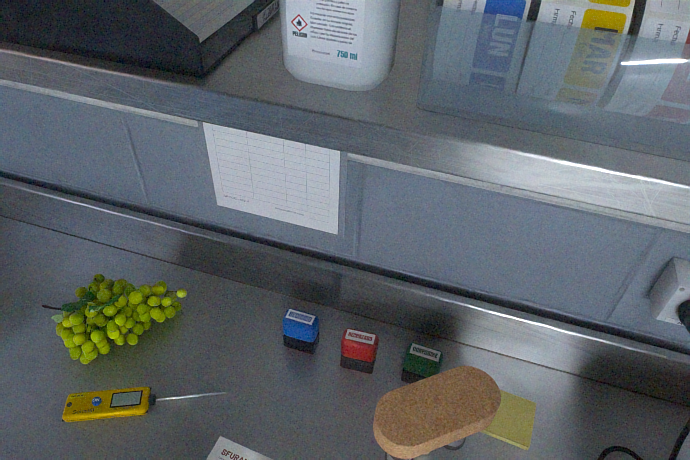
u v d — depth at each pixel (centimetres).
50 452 73.6
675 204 31.8
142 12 36.0
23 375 82.2
